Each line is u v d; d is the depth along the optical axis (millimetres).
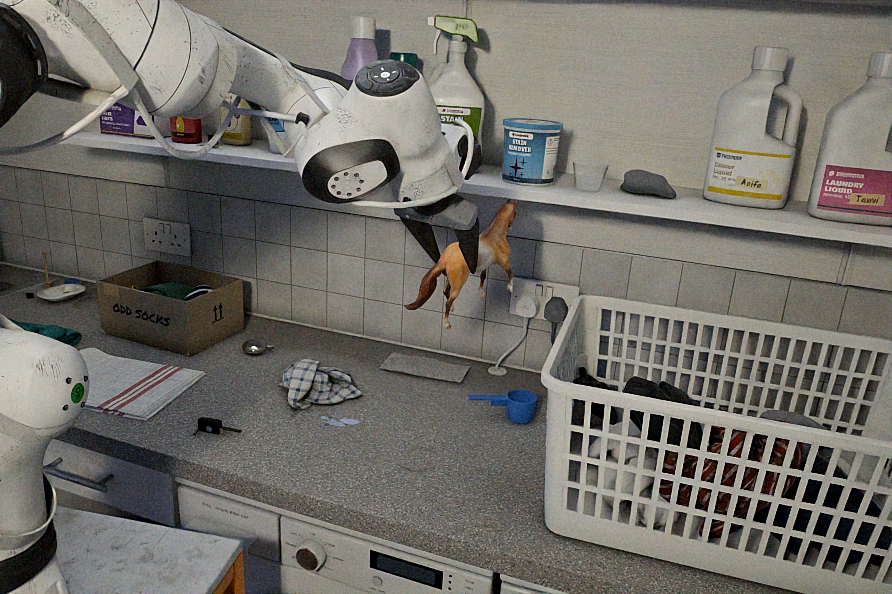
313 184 798
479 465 1206
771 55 1123
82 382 701
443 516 1068
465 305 1586
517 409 1339
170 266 1747
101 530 995
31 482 739
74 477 1287
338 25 1506
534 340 1553
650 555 998
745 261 1358
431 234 1028
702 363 1438
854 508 1045
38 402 657
